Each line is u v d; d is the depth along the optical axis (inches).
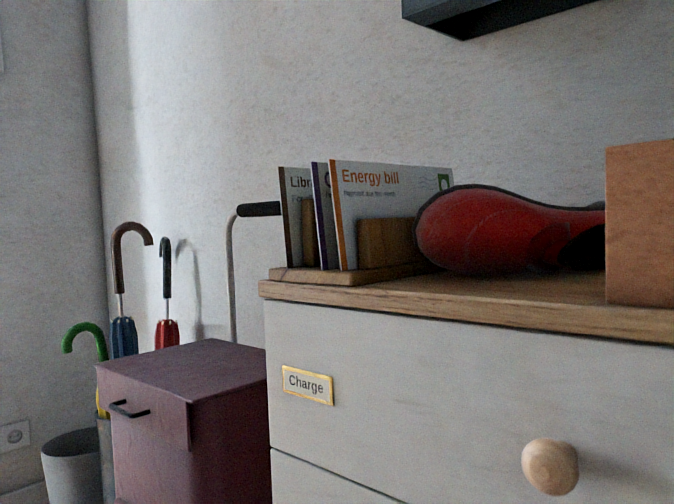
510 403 16.22
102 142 69.26
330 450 21.87
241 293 50.86
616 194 14.05
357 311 20.29
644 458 13.80
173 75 56.26
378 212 22.51
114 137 66.80
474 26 32.27
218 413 30.47
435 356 17.97
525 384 15.85
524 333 15.75
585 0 27.93
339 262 21.85
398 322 18.95
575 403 14.89
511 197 20.99
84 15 69.12
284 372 23.38
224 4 49.30
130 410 34.44
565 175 29.34
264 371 34.16
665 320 13.02
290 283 22.50
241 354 38.81
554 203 29.86
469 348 17.05
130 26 61.78
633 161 13.71
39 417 66.09
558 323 14.80
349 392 20.88
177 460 31.49
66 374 68.18
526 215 20.23
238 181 49.87
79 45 68.72
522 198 21.50
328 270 21.21
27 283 64.86
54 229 66.89
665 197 13.28
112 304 70.87
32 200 65.10
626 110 27.07
